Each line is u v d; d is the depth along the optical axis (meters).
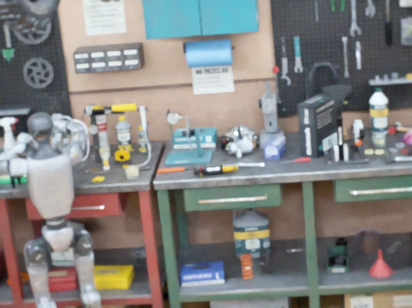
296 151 5.084
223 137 5.126
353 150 4.909
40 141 4.663
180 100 5.375
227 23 4.964
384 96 5.184
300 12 5.153
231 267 5.288
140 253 5.437
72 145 4.724
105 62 5.330
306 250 4.930
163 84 5.353
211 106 5.373
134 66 5.196
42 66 5.348
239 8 4.936
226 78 5.313
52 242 4.742
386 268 5.031
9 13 1.731
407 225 5.511
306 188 4.822
